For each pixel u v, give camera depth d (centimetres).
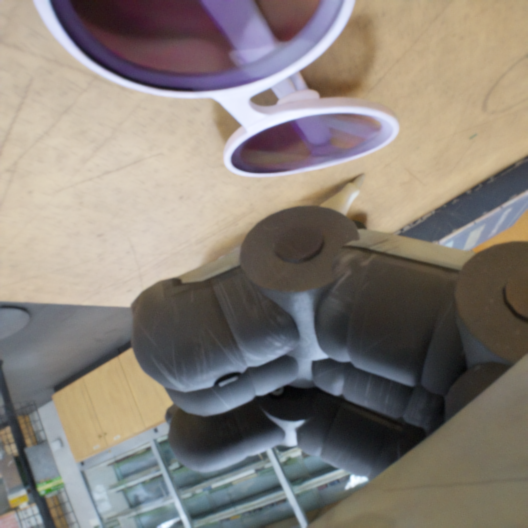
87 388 349.4
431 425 5.6
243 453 7.2
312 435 7.1
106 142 12.8
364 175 24.3
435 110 20.6
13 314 194.0
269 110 11.9
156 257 22.5
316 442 7.1
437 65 16.7
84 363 343.8
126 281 23.6
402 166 25.9
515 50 17.9
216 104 13.5
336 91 15.6
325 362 6.1
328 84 15.0
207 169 16.9
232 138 13.4
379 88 16.6
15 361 263.7
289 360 6.3
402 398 5.7
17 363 269.1
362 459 6.8
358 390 6.0
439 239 39.8
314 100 11.8
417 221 40.7
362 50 13.9
